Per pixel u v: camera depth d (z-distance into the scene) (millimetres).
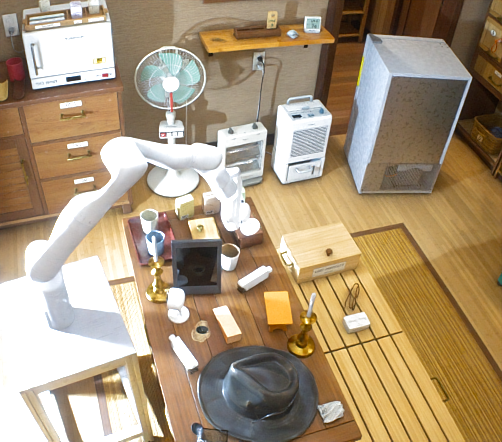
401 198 3332
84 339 1669
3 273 2726
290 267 2290
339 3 3181
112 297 1793
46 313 1629
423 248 3041
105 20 2329
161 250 1902
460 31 3427
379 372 1978
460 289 2840
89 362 1613
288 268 2313
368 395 1908
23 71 2484
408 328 2646
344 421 1519
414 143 3069
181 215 2034
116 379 2357
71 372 1583
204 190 3270
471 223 3214
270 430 1476
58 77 2426
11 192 2732
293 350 1667
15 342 1639
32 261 1456
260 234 1959
